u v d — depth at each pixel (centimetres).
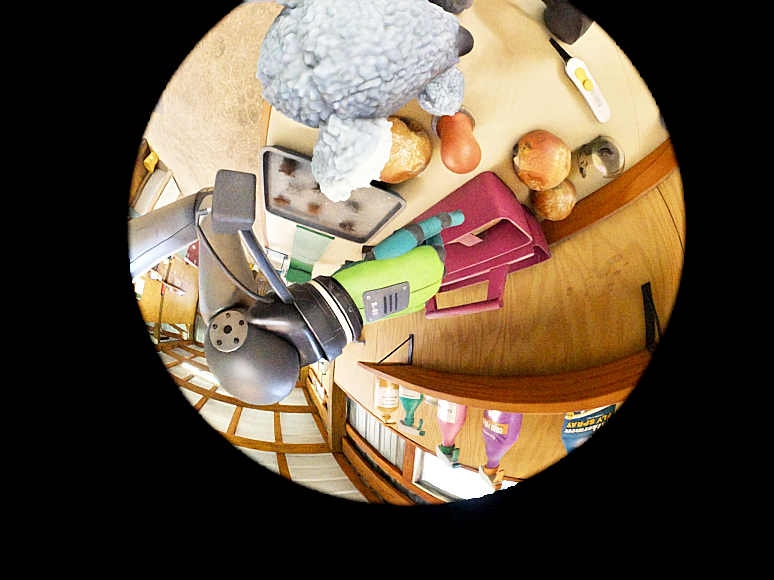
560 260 35.7
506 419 19.2
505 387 25.7
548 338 30.9
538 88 16.8
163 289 138.4
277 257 73.9
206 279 9.4
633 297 16.9
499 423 19.6
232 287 9.8
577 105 16.6
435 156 29.3
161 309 124.9
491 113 21.8
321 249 59.2
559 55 11.6
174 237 14.3
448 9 9.0
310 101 5.3
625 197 22.3
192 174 129.5
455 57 7.2
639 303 15.0
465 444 29.2
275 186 35.4
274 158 28.9
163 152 84.8
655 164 13.9
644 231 17.7
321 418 164.7
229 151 115.5
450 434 24.9
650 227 16.3
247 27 36.3
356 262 15.5
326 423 133.4
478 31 12.5
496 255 35.3
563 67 12.8
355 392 89.7
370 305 14.3
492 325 45.2
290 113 6.0
